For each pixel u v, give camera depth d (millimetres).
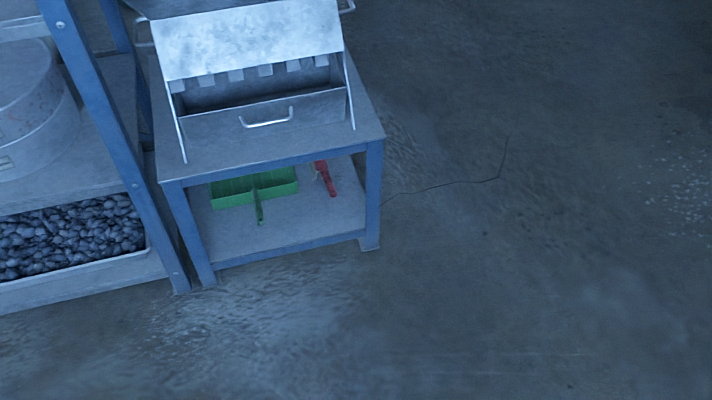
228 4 1126
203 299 1532
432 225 1684
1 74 1152
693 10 2383
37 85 1114
